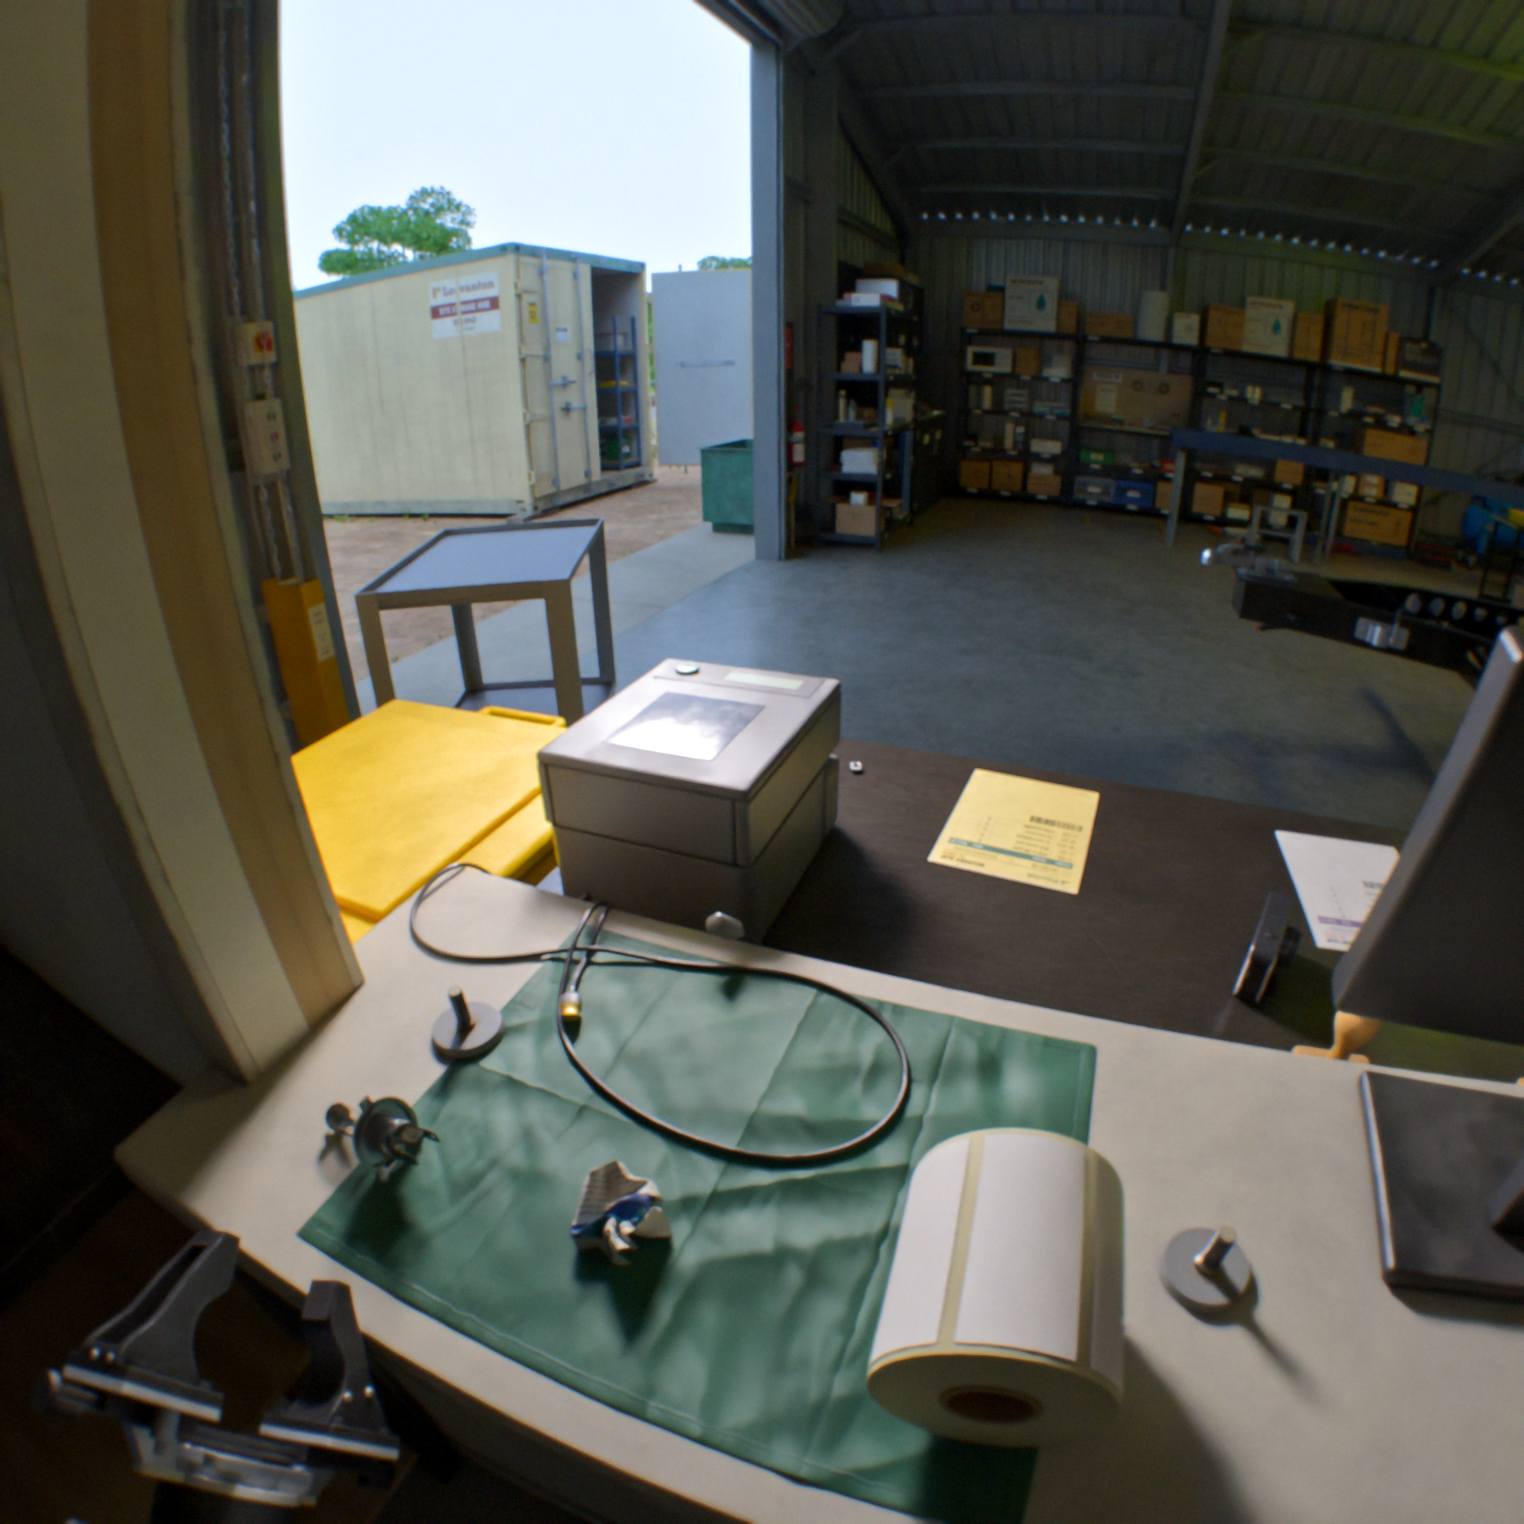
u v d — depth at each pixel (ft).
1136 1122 1.375
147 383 1.013
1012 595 16.470
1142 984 2.074
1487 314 20.215
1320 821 2.794
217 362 6.100
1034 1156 0.984
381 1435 0.872
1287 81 13.841
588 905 2.001
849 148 19.895
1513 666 0.736
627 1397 0.951
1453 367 21.510
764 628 14.382
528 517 24.530
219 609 1.242
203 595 1.206
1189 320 22.345
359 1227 1.164
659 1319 1.064
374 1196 1.223
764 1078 1.507
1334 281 21.973
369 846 2.789
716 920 1.779
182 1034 1.571
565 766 2.127
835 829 2.810
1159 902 2.397
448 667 12.890
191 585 1.180
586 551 8.057
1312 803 8.782
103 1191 1.472
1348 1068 1.431
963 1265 0.867
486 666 12.884
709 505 21.492
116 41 0.747
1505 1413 0.755
